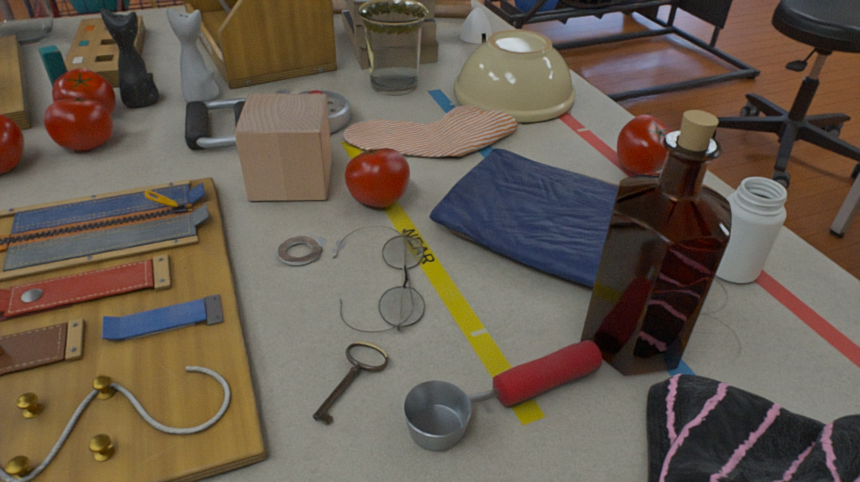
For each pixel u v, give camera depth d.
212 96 0.808
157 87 0.840
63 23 1.004
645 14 3.189
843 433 0.401
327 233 0.608
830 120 2.223
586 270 0.539
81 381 0.449
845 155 2.075
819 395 0.473
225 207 0.637
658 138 0.667
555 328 0.519
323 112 0.629
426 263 0.577
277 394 0.461
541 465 0.422
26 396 0.422
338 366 0.482
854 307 0.546
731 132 2.334
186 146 0.726
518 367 0.456
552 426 0.445
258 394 0.461
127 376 0.453
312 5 0.826
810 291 0.561
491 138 0.734
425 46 0.905
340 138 0.749
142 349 0.473
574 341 0.508
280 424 0.441
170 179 0.673
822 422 0.454
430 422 0.443
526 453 0.428
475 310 0.532
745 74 2.653
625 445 0.435
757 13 3.337
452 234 0.612
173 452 0.407
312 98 0.649
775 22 1.971
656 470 0.415
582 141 0.757
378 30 0.779
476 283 0.558
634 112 2.440
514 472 0.417
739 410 0.426
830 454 0.389
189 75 0.785
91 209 0.599
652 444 0.430
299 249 0.589
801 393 0.474
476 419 0.448
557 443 0.435
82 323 0.486
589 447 0.433
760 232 0.527
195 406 0.435
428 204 0.649
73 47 0.874
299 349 0.495
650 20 3.166
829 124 2.235
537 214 0.599
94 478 0.392
